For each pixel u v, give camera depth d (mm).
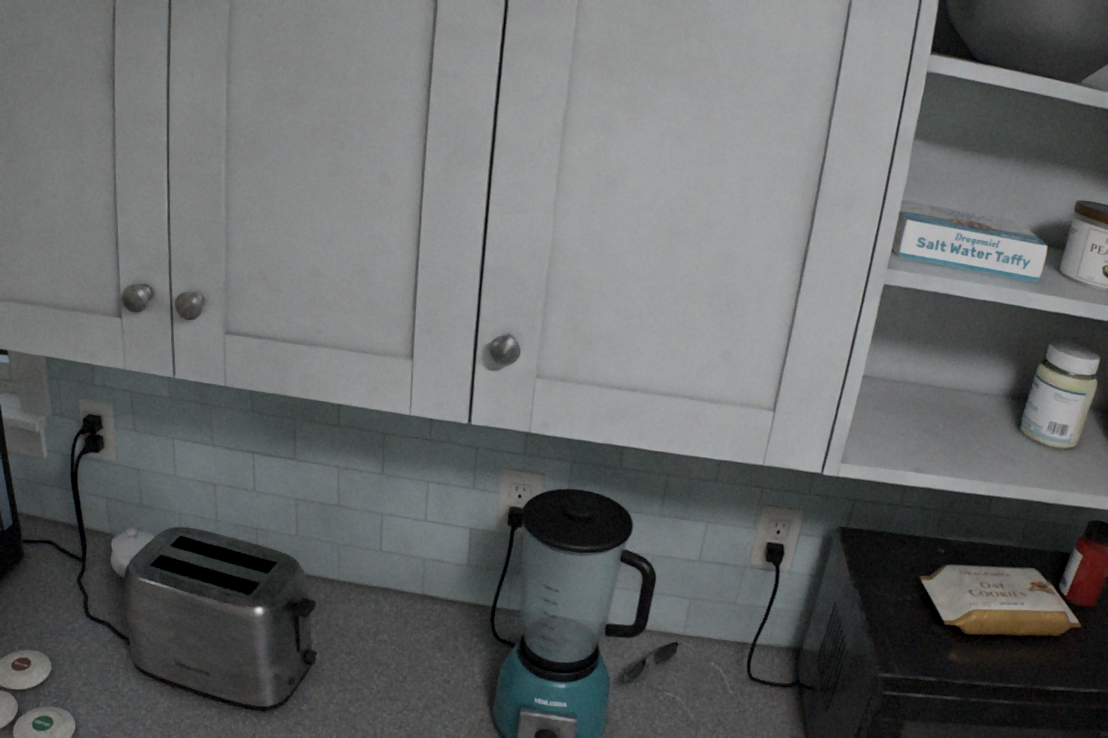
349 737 1285
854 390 1049
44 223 1090
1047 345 1305
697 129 971
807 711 1389
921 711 1067
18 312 1132
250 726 1275
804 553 1510
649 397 1079
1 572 1464
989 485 1073
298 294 1088
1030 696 1061
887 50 910
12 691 1246
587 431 1103
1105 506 1067
